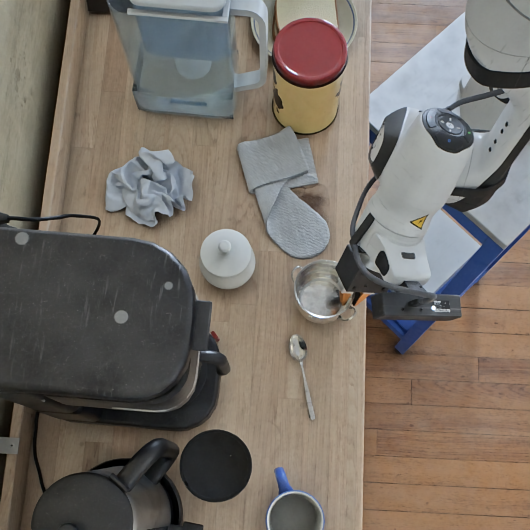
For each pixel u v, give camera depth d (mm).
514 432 1728
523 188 1004
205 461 706
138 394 560
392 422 1732
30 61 881
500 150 683
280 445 853
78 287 579
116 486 643
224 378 873
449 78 1047
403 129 698
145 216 917
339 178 940
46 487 839
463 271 1146
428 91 1042
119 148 949
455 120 651
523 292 1817
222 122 960
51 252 587
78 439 853
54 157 895
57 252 587
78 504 633
